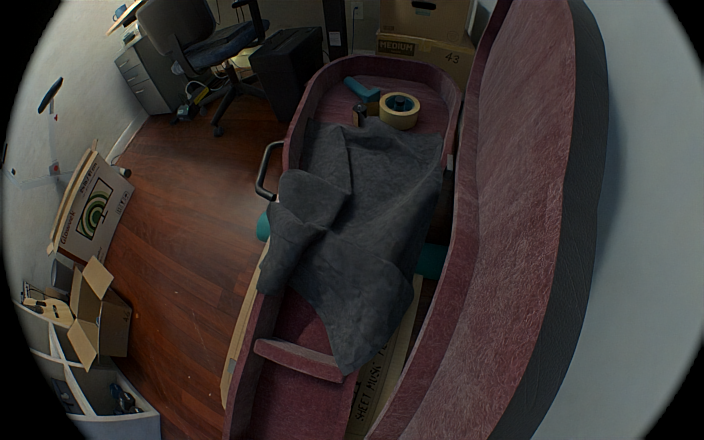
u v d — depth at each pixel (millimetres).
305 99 509
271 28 1135
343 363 252
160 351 522
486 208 271
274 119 1081
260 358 293
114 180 745
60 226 347
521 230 173
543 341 70
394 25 670
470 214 285
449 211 808
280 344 287
